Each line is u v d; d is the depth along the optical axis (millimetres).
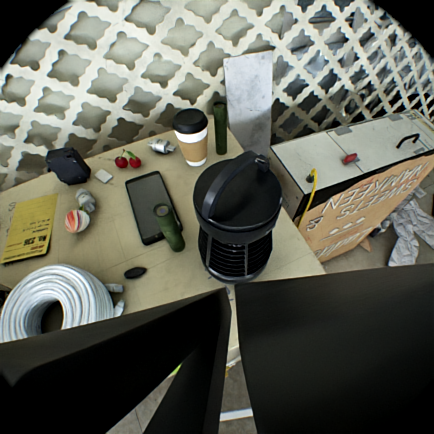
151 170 494
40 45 435
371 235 1270
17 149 550
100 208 448
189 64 570
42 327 336
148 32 522
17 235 422
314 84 740
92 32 470
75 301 305
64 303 307
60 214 445
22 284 314
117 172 495
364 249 1235
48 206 456
